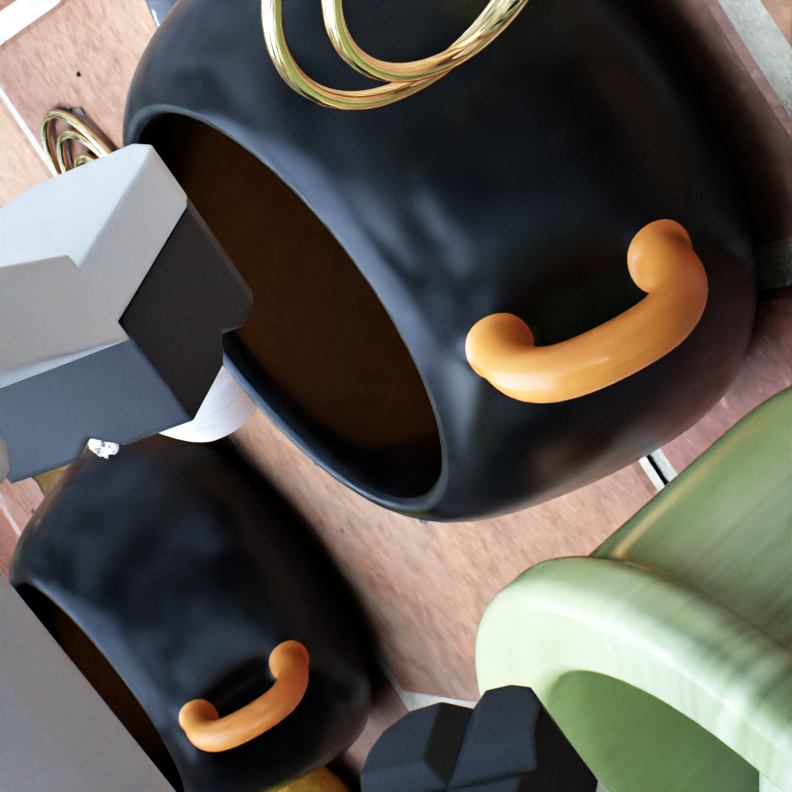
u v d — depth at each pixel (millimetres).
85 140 595
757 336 392
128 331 157
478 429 348
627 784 310
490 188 338
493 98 340
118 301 157
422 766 188
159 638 612
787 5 334
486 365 333
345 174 339
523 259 339
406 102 340
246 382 410
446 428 349
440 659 611
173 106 362
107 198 163
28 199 173
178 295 163
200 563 617
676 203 346
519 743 184
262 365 412
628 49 347
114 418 161
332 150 340
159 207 165
